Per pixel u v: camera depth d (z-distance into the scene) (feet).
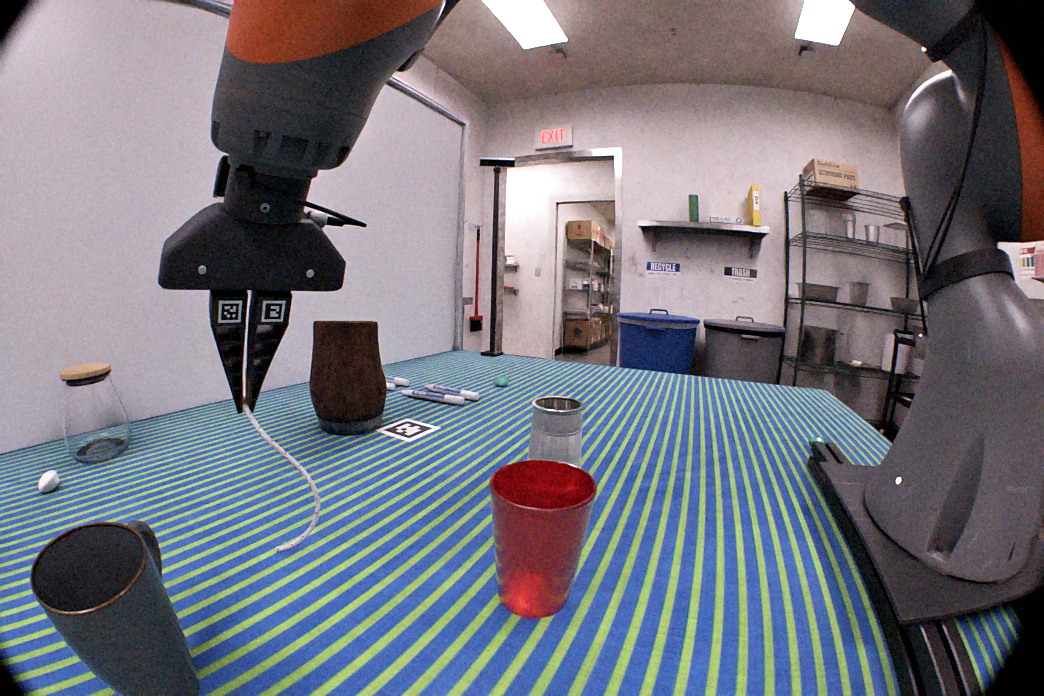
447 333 4.569
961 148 0.355
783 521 1.031
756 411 2.319
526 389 2.915
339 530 1.049
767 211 7.339
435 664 0.602
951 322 0.520
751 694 0.432
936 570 0.384
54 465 0.844
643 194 8.690
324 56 0.443
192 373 1.963
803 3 3.262
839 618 0.536
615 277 9.332
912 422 0.670
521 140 9.900
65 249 1.053
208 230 0.570
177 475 1.154
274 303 0.772
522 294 15.506
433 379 3.147
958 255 0.470
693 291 8.498
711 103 7.426
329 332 1.716
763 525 1.034
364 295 3.343
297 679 0.489
